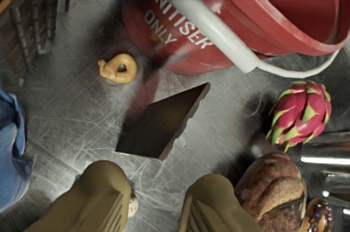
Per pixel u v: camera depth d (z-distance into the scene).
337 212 0.492
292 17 0.259
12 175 0.178
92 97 0.250
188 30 0.190
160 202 0.277
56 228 0.059
